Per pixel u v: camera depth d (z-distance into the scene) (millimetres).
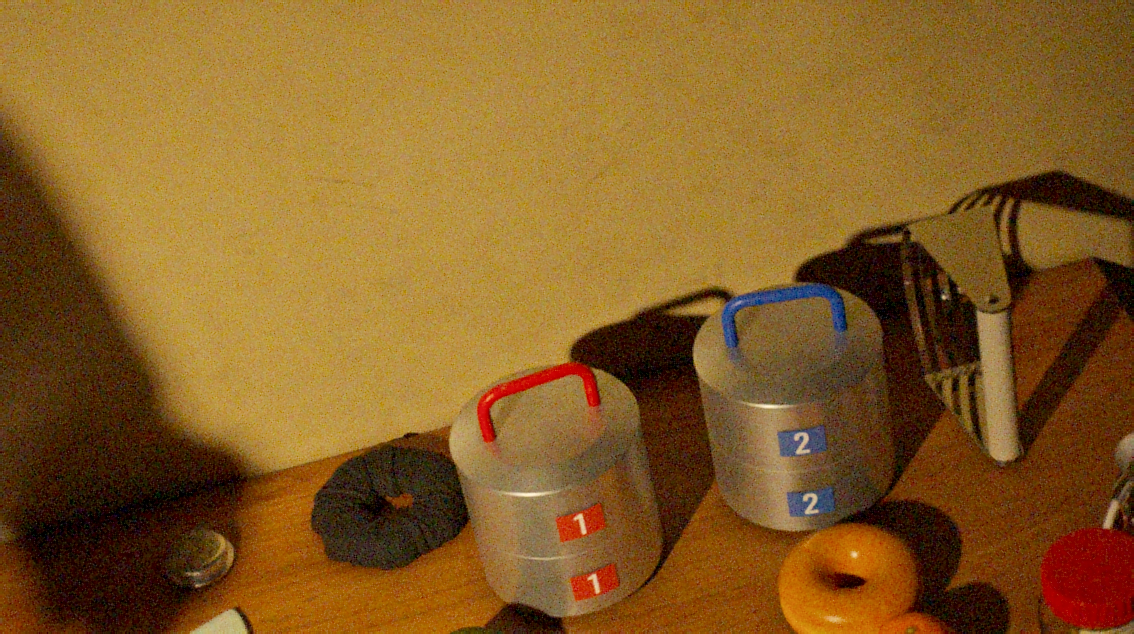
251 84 1622
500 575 1645
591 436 1596
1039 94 1750
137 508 1811
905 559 1585
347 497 1749
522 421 1617
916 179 1775
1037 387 1746
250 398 1777
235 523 1780
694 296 1799
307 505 1782
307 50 1615
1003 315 1611
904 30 1696
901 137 1750
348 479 1761
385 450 1775
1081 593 1447
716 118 1710
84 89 1600
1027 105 1754
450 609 1677
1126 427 1699
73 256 1675
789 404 1596
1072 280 1829
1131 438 1575
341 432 1812
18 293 1684
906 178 1772
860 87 1717
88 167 1636
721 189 1747
